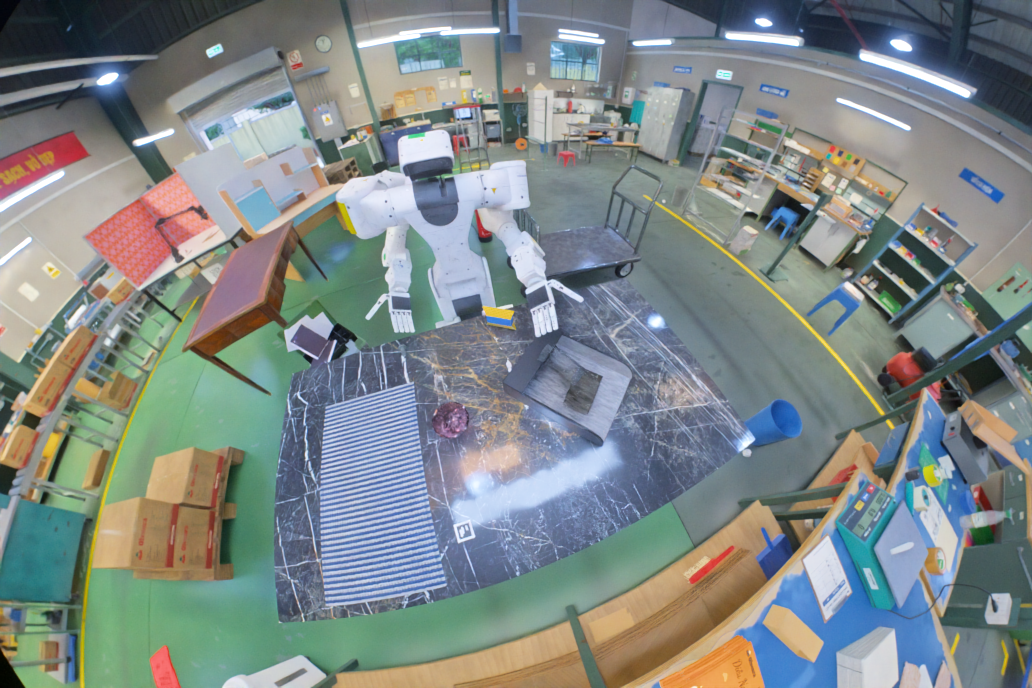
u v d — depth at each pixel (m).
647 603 0.760
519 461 0.628
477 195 0.584
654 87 4.384
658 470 0.602
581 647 0.548
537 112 5.321
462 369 0.802
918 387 1.070
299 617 0.340
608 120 6.011
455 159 5.206
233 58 2.110
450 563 0.473
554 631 0.714
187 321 2.074
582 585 0.940
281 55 2.536
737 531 0.897
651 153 5.445
